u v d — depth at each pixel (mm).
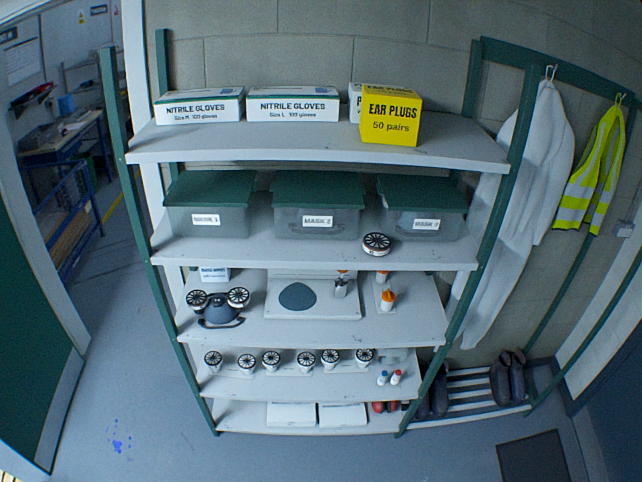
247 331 1256
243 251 1028
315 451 1729
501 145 1084
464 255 1040
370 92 789
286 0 900
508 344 1911
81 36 3381
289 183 1082
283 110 931
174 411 1861
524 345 1933
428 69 1026
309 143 832
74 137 3020
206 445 1714
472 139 929
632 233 1370
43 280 1678
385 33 962
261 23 944
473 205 1236
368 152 809
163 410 1856
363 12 922
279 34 968
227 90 966
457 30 936
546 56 928
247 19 934
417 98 780
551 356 2041
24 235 1498
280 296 1358
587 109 1045
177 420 1817
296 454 1712
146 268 1017
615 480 1076
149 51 972
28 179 2928
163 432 1742
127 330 2296
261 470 1625
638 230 1318
